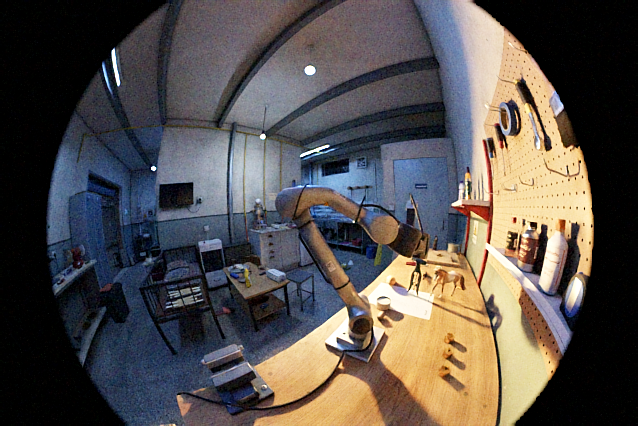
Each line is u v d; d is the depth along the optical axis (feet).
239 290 4.377
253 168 9.045
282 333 4.443
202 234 7.103
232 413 0.420
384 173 7.706
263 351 3.549
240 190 8.613
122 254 6.077
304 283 8.249
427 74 3.016
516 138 0.448
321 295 7.002
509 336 0.428
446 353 0.787
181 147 5.394
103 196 7.436
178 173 5.612
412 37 1.536
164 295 3.242
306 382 0.840
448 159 5.200
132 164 6.270
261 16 1.107
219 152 7.187
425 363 0.825
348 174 15.095
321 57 3.253
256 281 5.108
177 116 4.480
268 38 2.081
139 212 8.634
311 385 0.811
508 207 0.905
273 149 9.910
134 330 2.065
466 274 2.231
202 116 5.510
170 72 1.672
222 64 2.649
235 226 8.623
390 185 7.590
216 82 3.489
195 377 1.911
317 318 5.319
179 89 2.810
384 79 4.127
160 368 1.513
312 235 1.168
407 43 1.877
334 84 4.893
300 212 1.147
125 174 5.932
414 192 6.756
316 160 17.458
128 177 6.678
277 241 9.038
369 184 13.705
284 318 5.267
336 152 14.638
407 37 1.616
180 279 2.882
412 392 0.589
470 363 0.576
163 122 3.927
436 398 0.442
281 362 1.037
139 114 2.456
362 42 2.353
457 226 5.409
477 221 2.416
